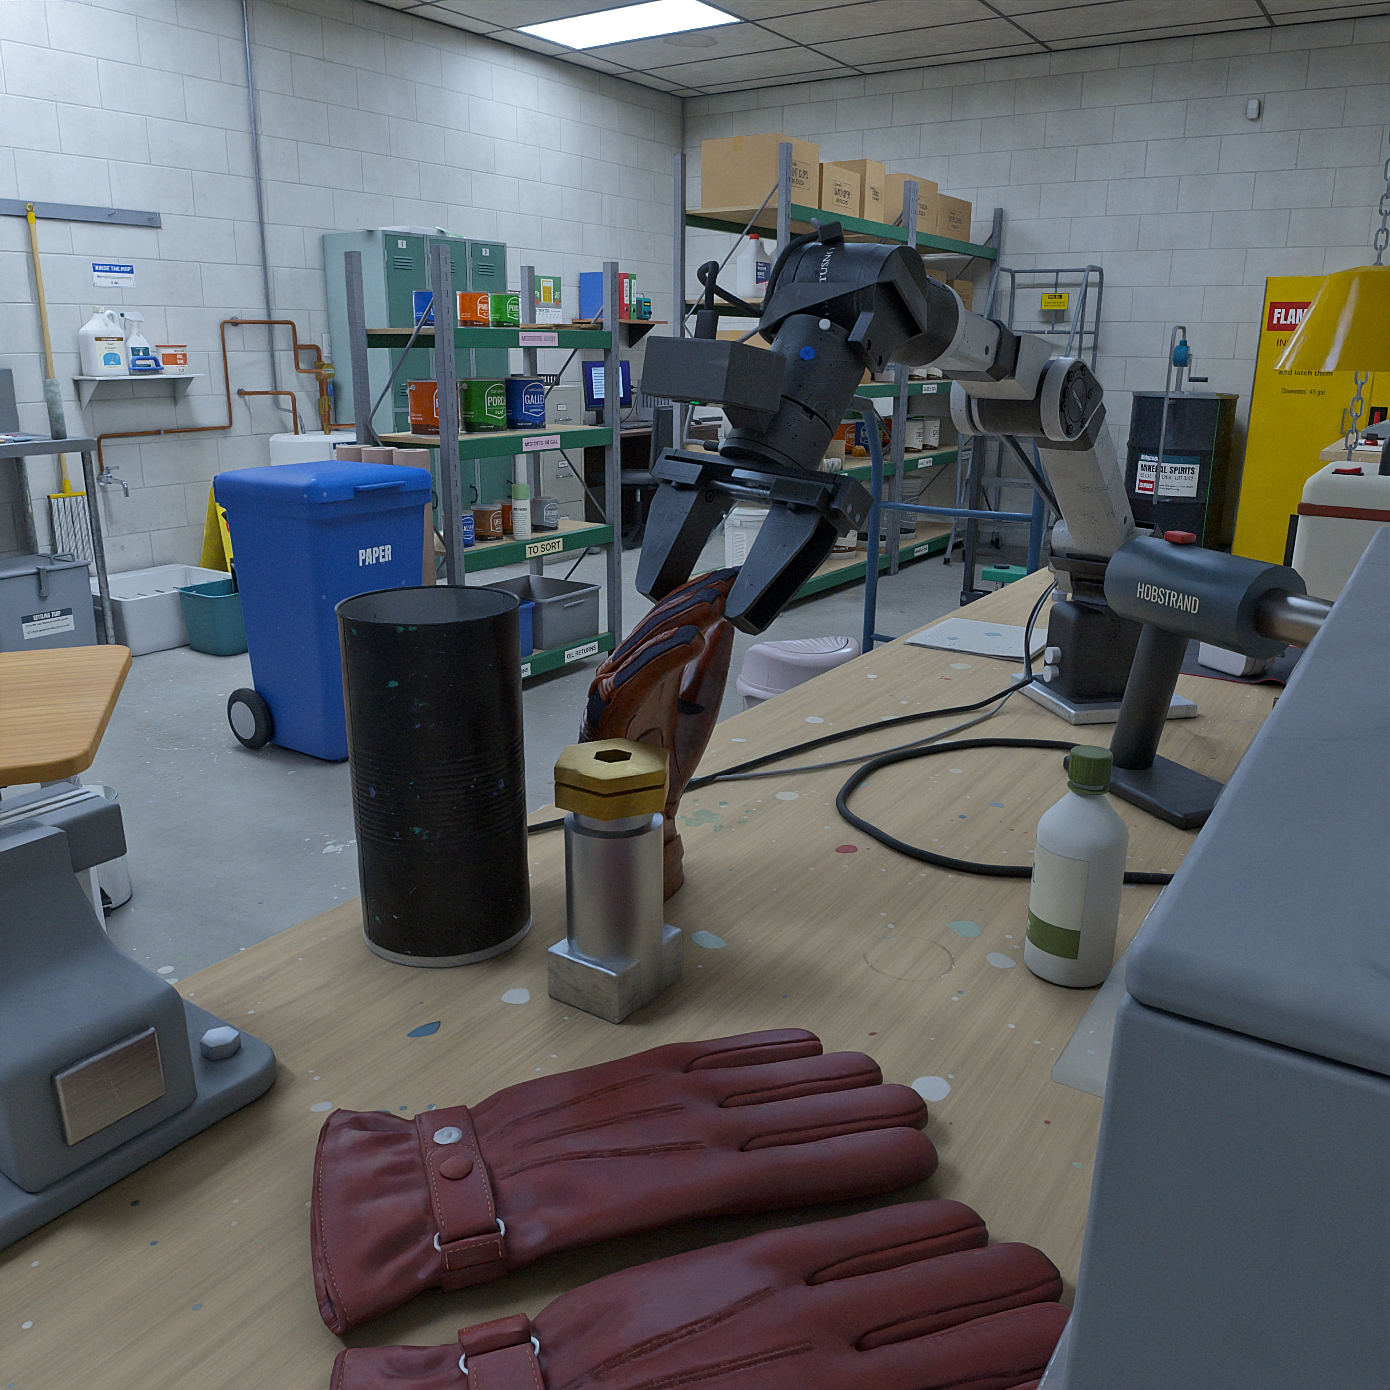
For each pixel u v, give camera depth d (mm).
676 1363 359
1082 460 962
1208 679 1222
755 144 5024
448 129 6381
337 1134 478
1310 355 768
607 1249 441
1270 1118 127
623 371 7728
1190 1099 132
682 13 6025
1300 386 5963
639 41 6578
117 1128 472
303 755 3582
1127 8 5783
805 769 946
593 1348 365
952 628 1416
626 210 7785
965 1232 426
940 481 7695
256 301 5570
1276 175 6183
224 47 5197
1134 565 867
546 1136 465
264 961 647
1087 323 6928
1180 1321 139
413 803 615
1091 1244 144
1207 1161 133
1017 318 7156
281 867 2810
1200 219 6447
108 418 5053
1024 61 6769
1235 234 6365
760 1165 451
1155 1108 135
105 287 4940
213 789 3300
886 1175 460
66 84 4650
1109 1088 138
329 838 2980
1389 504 1327
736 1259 404
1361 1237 125
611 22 6201
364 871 646
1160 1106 135
